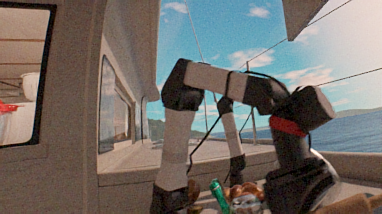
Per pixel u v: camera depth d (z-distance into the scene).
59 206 0.795
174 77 0.558
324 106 0.405
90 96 0.976
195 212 0.727
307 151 0.402
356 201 0.332
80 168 0.870
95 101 0.980
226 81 0.504
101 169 0.971
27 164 0.789
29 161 0.795
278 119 0.432
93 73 1.010
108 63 1.223
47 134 0.877
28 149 0.831
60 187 0.815
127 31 1.682
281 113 0.443
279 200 0.347
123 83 1.896
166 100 0.557
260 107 0.440
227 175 1.046
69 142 0.880
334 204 0.342
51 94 0.928
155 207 0.520
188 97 0.576
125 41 1.775
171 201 0.524
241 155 1.042
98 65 1.030
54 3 1.036
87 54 1.020
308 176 0.348
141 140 4.049
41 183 0.792
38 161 0.808
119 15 1.393
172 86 0.556
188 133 0.582
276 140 0.417
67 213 0.800
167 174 0.538
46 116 0.895
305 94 0.428
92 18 1.074
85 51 1.018
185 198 0.562
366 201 0.328
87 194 0.851
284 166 0.382
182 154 0.561
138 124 3.427
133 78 2.745
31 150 0.834
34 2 0.992
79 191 0.841
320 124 0.413
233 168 1.016
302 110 0.414
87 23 1.056
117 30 1.484
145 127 4.531
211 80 0.529
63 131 0.881
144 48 2.188
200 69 0.548
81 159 0.882
